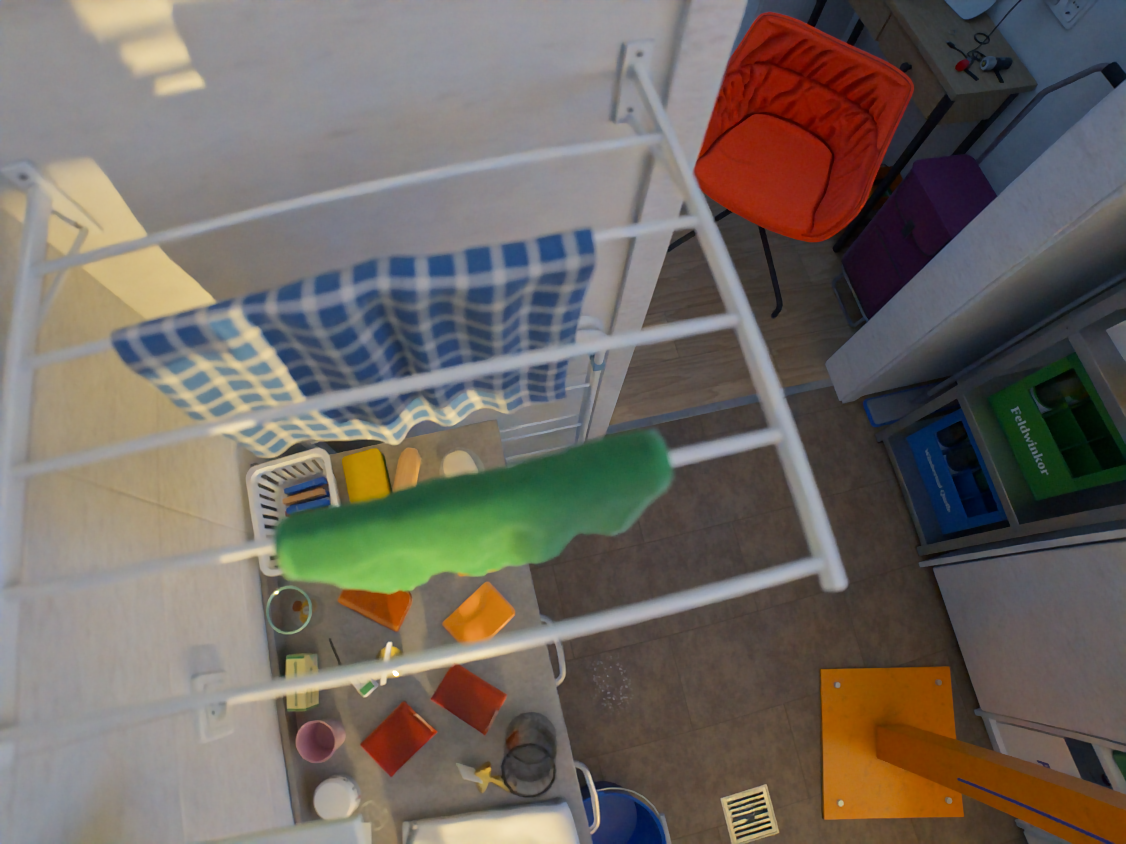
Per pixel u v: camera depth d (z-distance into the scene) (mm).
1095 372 1104
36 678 424
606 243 798
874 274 1874
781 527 1851
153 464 662
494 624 897
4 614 358
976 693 1624
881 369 1724
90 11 361
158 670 579
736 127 1710
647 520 1858
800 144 1747
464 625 897
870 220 2023
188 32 391
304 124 498
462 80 496
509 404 714
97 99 419
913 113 1903
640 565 1814
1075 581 1234
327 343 472
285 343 485
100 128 442
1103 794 965
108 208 522
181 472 723
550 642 1741
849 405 1985
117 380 619
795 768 1619
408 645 892
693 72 523
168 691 586
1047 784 1029
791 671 1710
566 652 1732
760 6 1949
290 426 655
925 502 1815
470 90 508
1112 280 1191
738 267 2156
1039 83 1447
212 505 788
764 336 2065
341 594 905
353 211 625
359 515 372
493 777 808
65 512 498
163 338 425
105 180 491
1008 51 1478
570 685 1701
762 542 1836
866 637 1739
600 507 427
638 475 382
